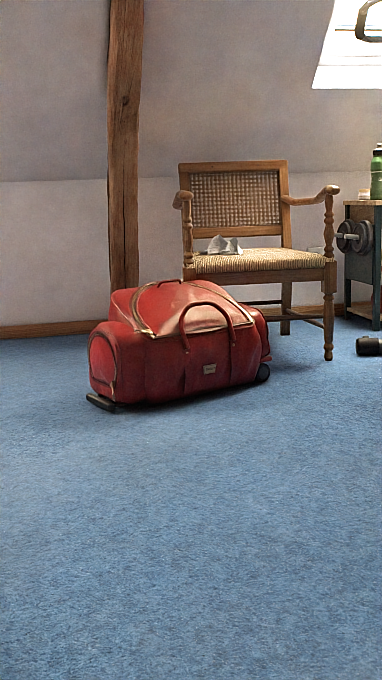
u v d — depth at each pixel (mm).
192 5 2490
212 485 1465
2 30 2446
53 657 931
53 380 2368
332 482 1458
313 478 1482
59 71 2611
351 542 1207
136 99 2518
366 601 1032
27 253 3062
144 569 1144
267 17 2576
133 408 2020
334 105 2953
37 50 2528
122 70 2457
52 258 3088
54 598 1070
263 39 2646
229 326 2099
